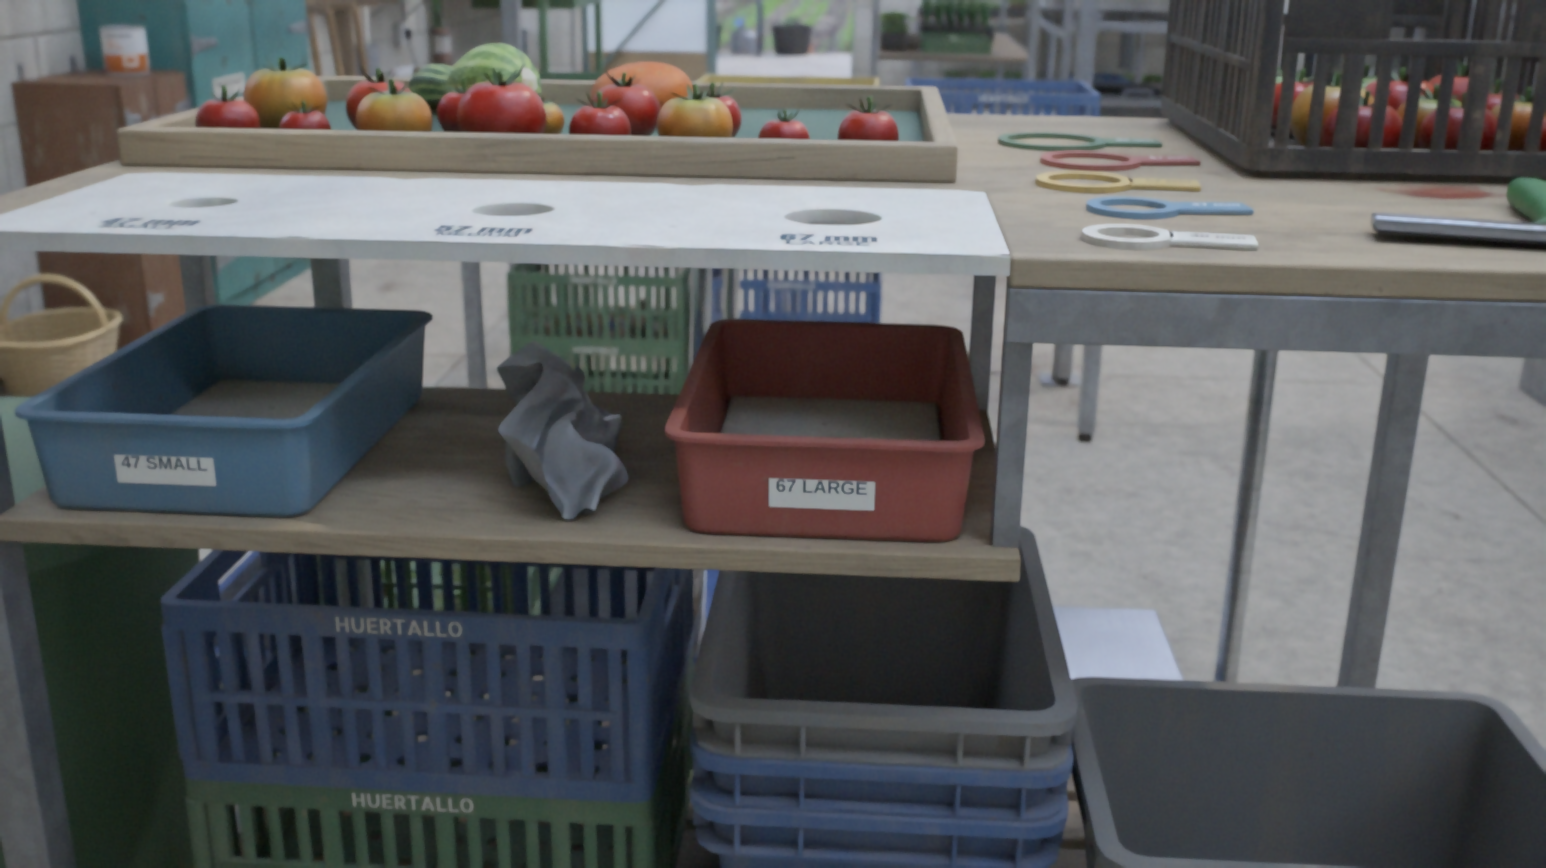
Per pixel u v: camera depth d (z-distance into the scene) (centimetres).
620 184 113.8
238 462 100.3
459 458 114.0
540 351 110.6
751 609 144.8
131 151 119.8
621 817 121.5
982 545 98.9
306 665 119.2
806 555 98.1
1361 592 170.7
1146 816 137.1
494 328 413.0
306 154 118.8
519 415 102.0
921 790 114.8
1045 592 132.1
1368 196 112.4
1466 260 90.6
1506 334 89.4
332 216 100.2
